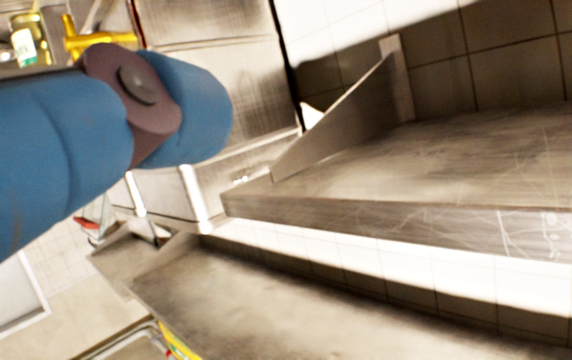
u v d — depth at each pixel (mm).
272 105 523
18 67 968
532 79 347
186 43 428
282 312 692
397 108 462
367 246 624
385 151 323
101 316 2166
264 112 512
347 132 389
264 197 284
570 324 392
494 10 351
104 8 435
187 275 1000
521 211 139
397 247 573
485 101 394
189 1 431
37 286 1915
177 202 478
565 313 394
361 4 469
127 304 2283
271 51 522
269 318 684
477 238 159
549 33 319
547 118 275
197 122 55
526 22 331
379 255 610
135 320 2316
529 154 200
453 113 429
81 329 2078
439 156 254
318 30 539
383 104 439
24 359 1843
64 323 2012
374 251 616
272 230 847
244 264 969
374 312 613
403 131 405
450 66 411
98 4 420
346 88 539
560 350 401
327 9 513
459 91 414
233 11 476
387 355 503
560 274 388
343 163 322
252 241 943
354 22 488
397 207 188
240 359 585
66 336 2016
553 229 131
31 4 671
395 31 447
